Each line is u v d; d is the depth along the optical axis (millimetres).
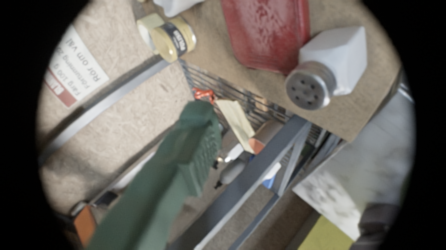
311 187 517
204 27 313
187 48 363
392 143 227
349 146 301
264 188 1603
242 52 266
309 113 271
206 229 226
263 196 1561
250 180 257
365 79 171
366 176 313
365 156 285
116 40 433
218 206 242
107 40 416
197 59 417
